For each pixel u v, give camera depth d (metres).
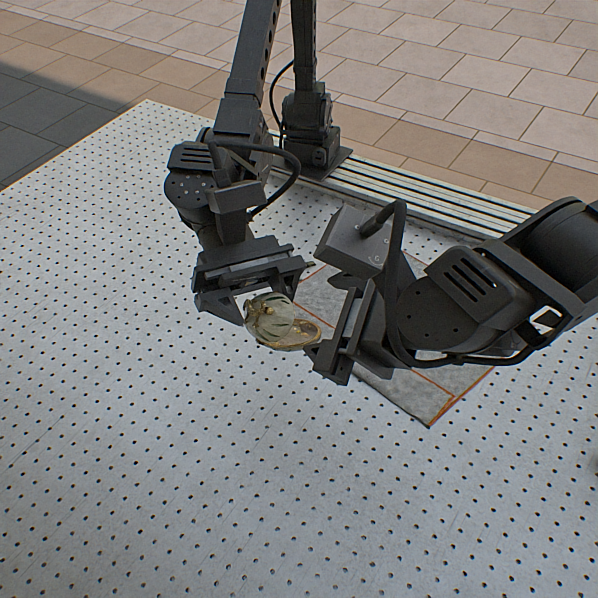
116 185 1.161
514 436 0.760
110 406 0.815
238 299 0.941
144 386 0.835
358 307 0.424
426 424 0.777
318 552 0.671
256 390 0.829
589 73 2.983
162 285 0.969
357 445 0.760
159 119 1.322
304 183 1.125
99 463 0.757
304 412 0.796
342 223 0.333
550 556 0.658
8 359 0.877
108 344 0.889
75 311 0.944
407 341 0.407
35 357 0.878
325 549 0.673
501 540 0.672
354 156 1.133
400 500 0.709
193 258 1.010
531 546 0.667
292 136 1.051
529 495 0.706
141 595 0.648
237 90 0.582
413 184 1.068
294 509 0.706
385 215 0.311
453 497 0.708
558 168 2.464
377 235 0.340
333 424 0.782
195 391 0.826
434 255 0.992
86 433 0.787
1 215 1.111
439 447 0.753
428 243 1.012
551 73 2.998
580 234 0.338
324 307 0.918
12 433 0.792
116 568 0.668
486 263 0.311
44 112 2.942
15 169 2.615
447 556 0.663
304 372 0.840
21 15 3.784
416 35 3.353
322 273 0.968
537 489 0.711
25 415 0.810
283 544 0.679
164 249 1.028
